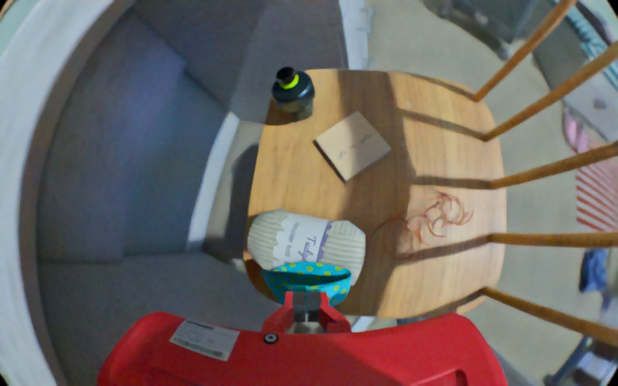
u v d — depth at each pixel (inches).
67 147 8.18
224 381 2.06
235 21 12.40
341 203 10.05
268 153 11.71
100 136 11.43
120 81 11.59
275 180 11.24
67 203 8.87
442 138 9.21
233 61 18.30
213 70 20.32
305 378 2.30
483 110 8.66
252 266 10.62
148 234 21.69
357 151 9.93
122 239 15.54
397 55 30.10
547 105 3.65
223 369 2.29
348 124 10.34
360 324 19.08
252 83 22.39
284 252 7.36
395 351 2.67
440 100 9.57
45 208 6.46
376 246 9.19
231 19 12.15
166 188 23.92
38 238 5.51
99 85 9.56
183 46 15.65
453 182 8.67
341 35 12.61
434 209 8.74
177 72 17.83
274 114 12.19
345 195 10.07
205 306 15.84
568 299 10.63
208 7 10.57
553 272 14.43
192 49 16.26
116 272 13.05
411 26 30.68
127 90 12.76
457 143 8.92
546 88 18.82
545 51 15.34
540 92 19.58
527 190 19.56
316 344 3.03
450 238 8.23
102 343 5.08
